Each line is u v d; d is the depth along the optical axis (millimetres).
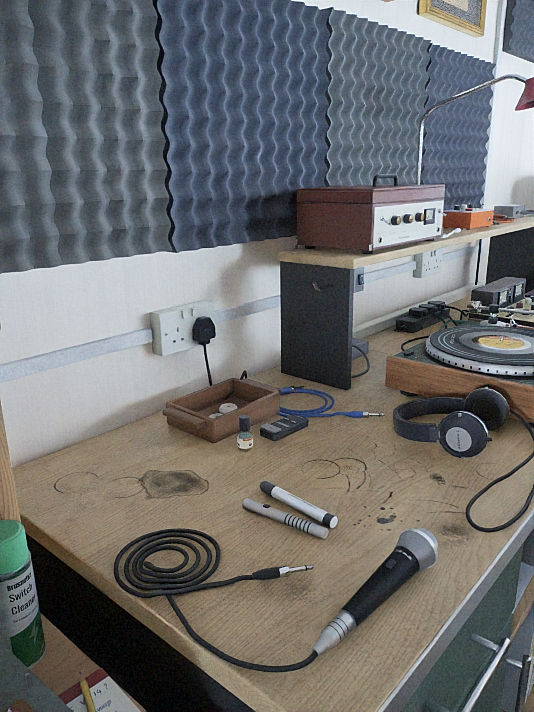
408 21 1643
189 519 810
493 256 2245
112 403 1117
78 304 1021
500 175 2369
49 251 940
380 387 1292
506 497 852
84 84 930
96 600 740
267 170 1287
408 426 1014
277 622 622
